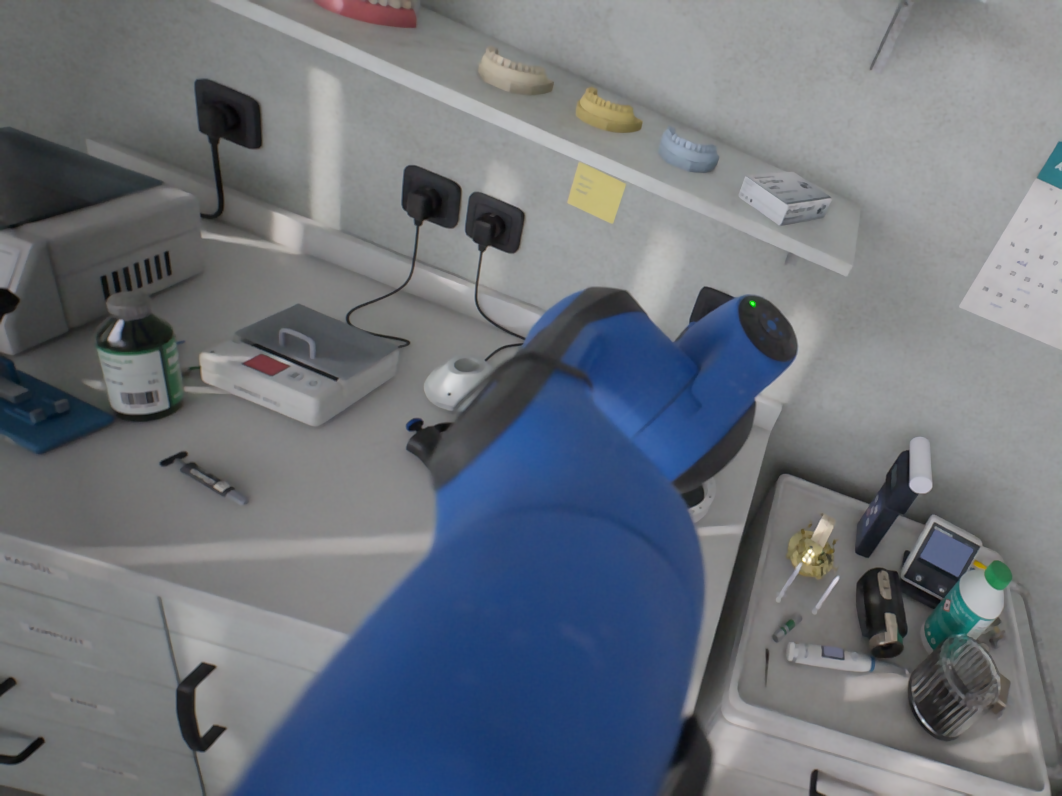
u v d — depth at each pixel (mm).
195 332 756
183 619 627
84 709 738
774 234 656
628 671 162
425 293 961
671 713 176
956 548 968
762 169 807
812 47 767
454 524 218
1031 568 1218
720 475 928
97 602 622
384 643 146
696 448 428
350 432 735
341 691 134
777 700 755
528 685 140
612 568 187
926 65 770
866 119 807
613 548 195
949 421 1047
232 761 783
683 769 169
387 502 686
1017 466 1088
